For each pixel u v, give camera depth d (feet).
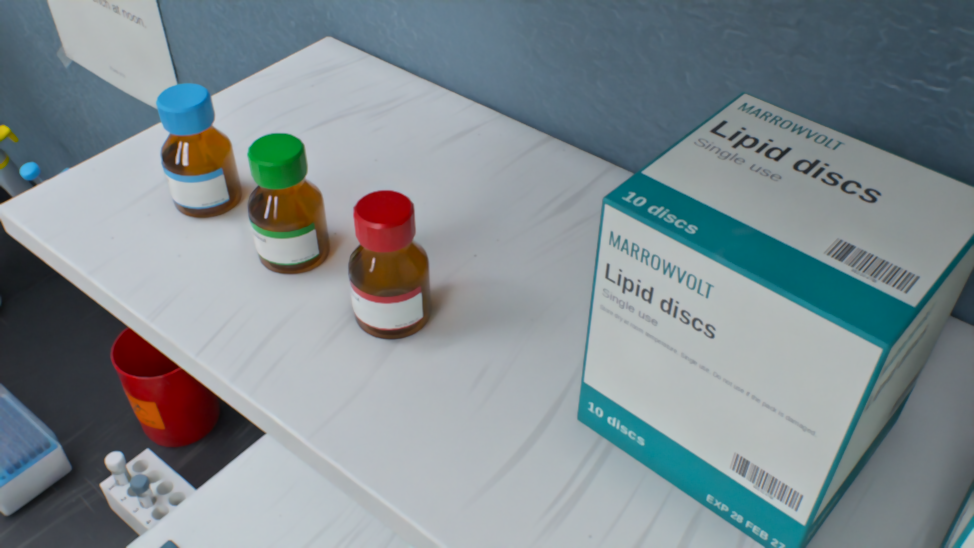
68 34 3.223
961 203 1.086
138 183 1.808
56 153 3.961
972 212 1.074
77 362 3.901
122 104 3.259
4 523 3.327
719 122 1.211
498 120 1.979
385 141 1.919
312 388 1.424
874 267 1.002
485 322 1.531
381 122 1.971
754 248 1.025
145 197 1.775
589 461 1.326
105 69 3.170
